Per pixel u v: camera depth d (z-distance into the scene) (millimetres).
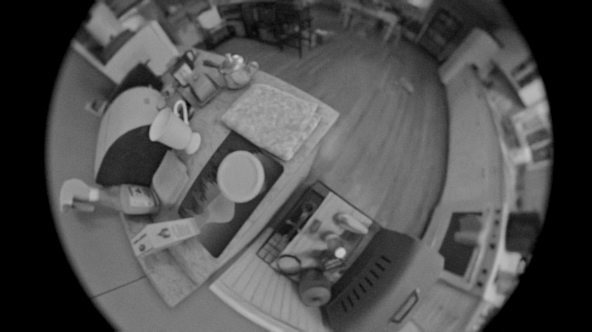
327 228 541
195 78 289
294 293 393
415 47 2356
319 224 522
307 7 1435
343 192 1132
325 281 369
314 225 524
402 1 1658
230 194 186
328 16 2567
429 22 1605
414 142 1286
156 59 334
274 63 1663
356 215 556
